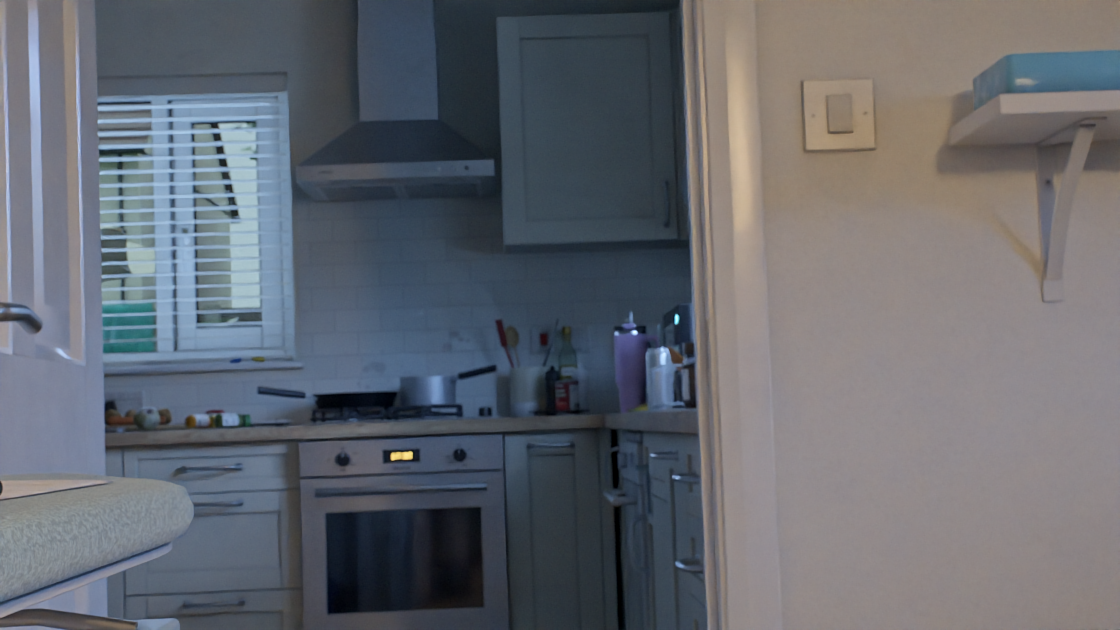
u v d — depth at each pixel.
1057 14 2.099
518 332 5.751
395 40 5.560
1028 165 2.086
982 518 2.058
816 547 2.050
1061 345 2.074
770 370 2.046
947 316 2.072
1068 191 2.011
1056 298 2.074
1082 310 2.077
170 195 5.775
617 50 5.499
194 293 5.890
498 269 5.761
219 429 5.090
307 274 5.741
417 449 5.102
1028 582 2.055
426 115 5.548
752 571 2.029
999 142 2.065
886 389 2.064
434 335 5.741
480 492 5.100
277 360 5.766
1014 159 2.086
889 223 2.077
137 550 0.669
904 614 2.048
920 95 2.087
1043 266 2.076
